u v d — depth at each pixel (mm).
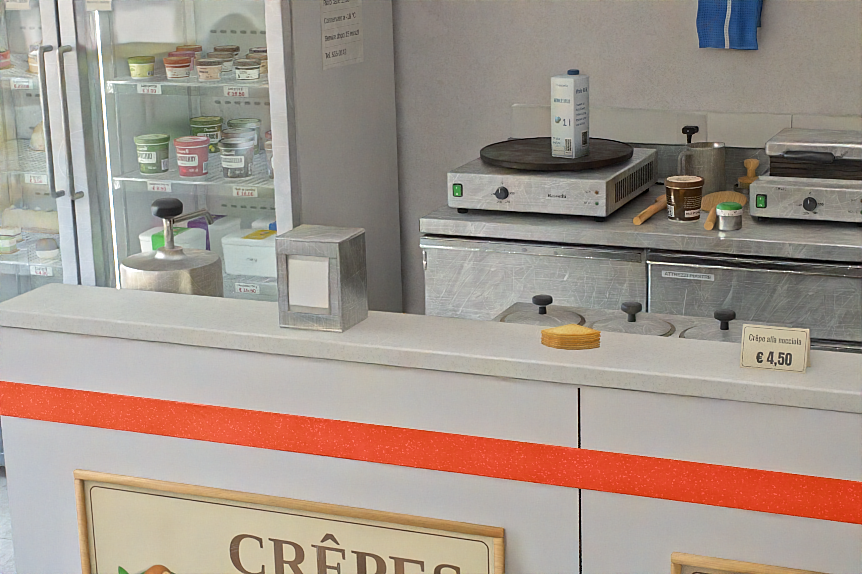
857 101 4480
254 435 2611
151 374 2666
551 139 4627
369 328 2573
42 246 4971
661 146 4699
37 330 2736
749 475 2303
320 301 2551
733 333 2619
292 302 2571
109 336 2673
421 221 4337
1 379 2790
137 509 2736
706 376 2295
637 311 2680
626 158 4363
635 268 4151
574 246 4180
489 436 2452
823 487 2265
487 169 4353
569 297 4240
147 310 2712
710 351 2406
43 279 5546
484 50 4865
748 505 2314
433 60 4936
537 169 4311
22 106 5414
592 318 2773
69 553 2821
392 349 2473
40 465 2801
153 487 2703
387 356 2479
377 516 2547
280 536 2637
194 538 2705
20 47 5362
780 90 4554
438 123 4978
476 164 4425
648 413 2344
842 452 2247
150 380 2670
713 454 2320
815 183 4123
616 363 2364
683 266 4101
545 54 4795
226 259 4715
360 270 2593
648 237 4103
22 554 2863
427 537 2530
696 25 4538
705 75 4626
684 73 4648
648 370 2329
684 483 2344
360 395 2523
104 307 2738
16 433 2805
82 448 2757
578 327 2462
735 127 4582
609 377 2346
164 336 2629
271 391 2584
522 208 4277
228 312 2686
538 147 4512
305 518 2610
